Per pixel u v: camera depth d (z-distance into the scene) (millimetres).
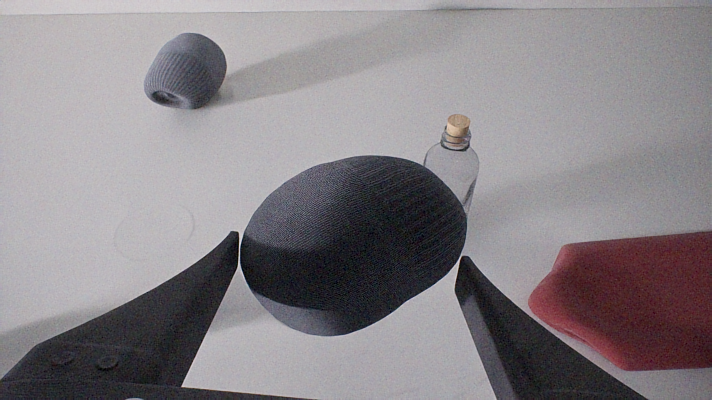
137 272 370
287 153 464
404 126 491
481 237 390
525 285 359
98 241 391
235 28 638
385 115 504
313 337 331
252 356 322
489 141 474
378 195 179
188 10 667
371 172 185
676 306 337
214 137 482
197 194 427
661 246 365
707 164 448
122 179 441
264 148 469
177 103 501
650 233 392
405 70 564
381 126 491
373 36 620
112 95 534
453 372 313
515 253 379
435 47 600
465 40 611
